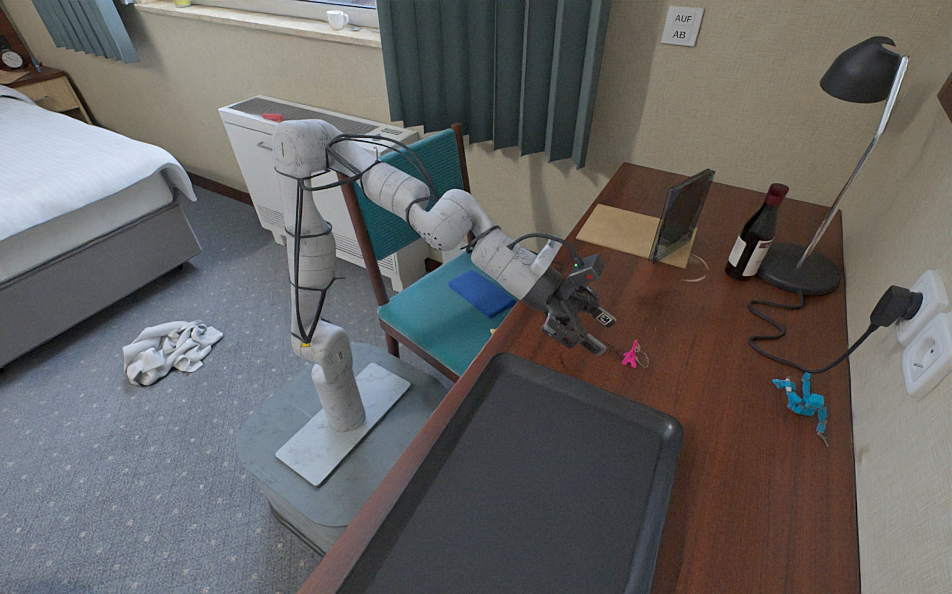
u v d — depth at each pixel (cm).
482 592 50.1
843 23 96.7
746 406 68.9
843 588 50.8
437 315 125.1
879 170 96.0
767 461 62.2
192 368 170.9
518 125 137.2
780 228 105.8
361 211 114.5
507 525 55.4
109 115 286.1
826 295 88.0
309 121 80.2
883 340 67.1
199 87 222.7
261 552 123.1
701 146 124.6
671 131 126.2
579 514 56.4
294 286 90.6
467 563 52.3
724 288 89.6
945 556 41.0
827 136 109.3
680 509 57.4
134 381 161.9
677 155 129.1
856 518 57.0
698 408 68.7
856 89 81.9
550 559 52.6
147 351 166.6
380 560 52.4
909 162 81.9
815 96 106.1
